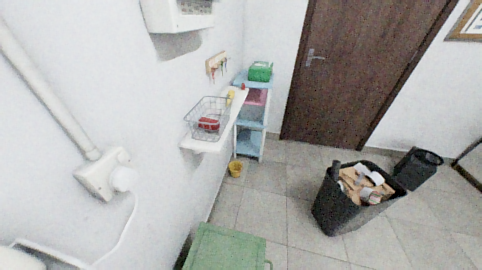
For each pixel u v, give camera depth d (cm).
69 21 26.0
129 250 46.4
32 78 21.7
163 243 64.1
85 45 28.6
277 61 154.6
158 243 60.6
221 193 144.6
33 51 22.7
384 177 102.8
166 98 52.9
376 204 84.7
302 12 128.9
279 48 147.7
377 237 115.9
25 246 23.4
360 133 177.5
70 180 29.4
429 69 130.7
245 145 180.3
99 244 36.9
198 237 73.2
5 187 21.9
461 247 111.0
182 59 58.7
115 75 34.8
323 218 114.4
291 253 108.1
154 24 39.9
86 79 29.6
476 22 109.3
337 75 149.5
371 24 123.4
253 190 147.1
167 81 52.2
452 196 142.4
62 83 26.3
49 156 26.0
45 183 26.0
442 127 153.8
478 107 137.8
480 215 128.8
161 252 63.6
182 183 72.7
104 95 33.2
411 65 131.1
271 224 123.1
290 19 133.3
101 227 36.7
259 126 145.9
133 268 49.1
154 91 47.1
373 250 109.5
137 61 39.8
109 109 34.6
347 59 140.3
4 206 22.1
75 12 26.6
